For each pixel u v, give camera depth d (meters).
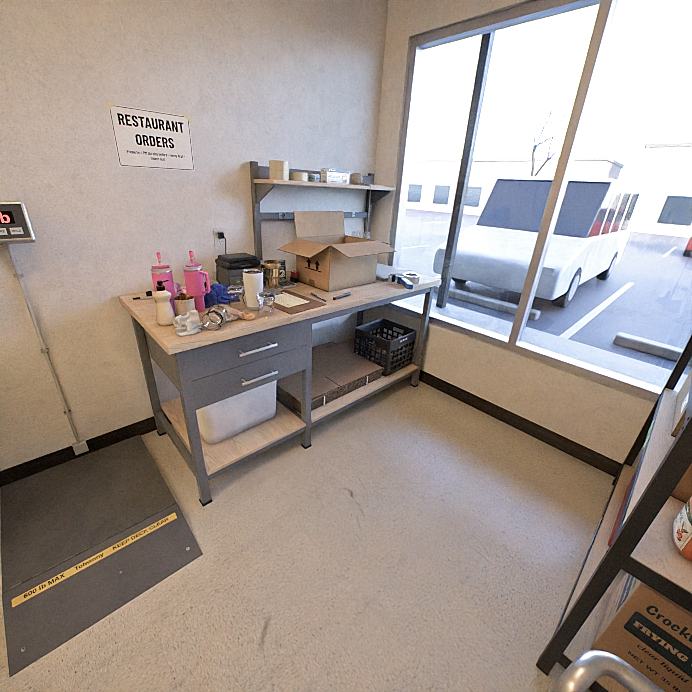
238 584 1.263
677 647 0.819
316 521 1.525
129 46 1.363
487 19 1.760
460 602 1.242
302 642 1.107
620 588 1.053
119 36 1.331
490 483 1.777
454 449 2.005
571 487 1.774
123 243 1.593
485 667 1.066
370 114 2.316
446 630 1.158
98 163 1.428
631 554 0.796
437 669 1.057
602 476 1.854
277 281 1.823
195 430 1.396
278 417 1.900
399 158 2.369
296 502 1.613
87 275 1.538
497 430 2.187
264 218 2.006
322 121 2.086
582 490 1.758
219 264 1.833
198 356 1.292
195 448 1.426
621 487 1.606
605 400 1.797
